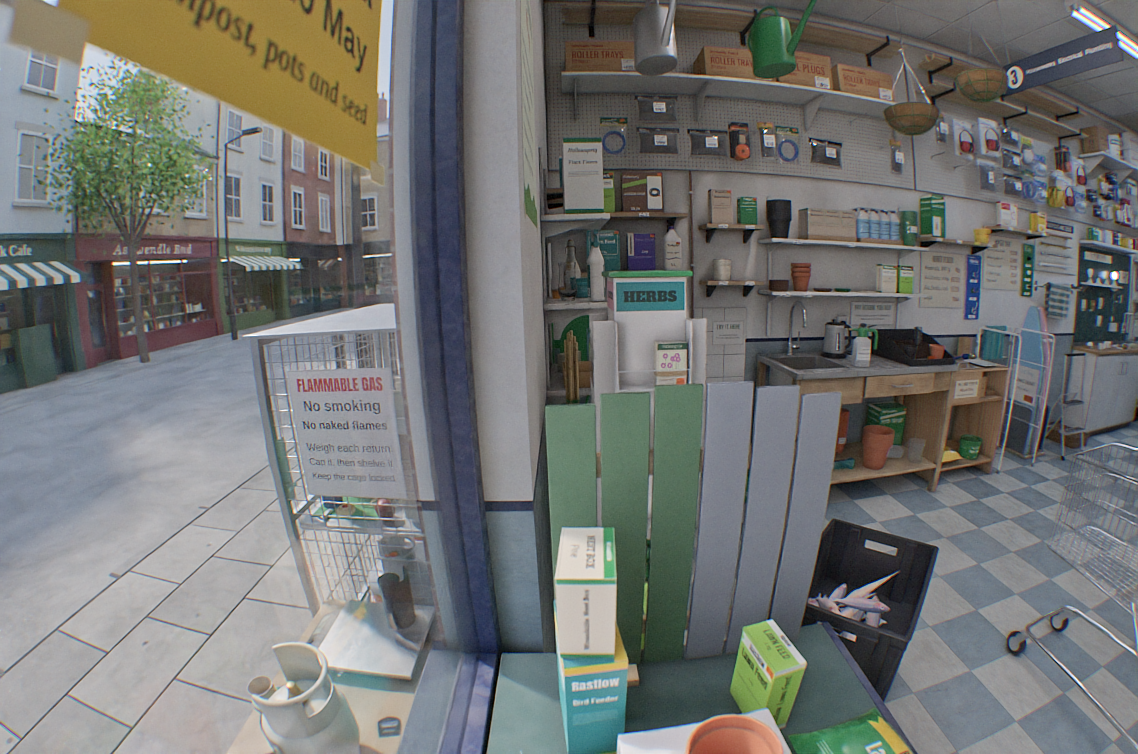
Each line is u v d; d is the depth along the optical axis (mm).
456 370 839
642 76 2383
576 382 1649
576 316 2936
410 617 1212
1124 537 1525
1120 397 2799
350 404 1281
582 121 2692
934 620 1513
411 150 765
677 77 2378
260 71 264
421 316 820
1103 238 2666
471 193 838
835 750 561
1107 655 934
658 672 898
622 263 2878
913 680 1247
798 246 2863
